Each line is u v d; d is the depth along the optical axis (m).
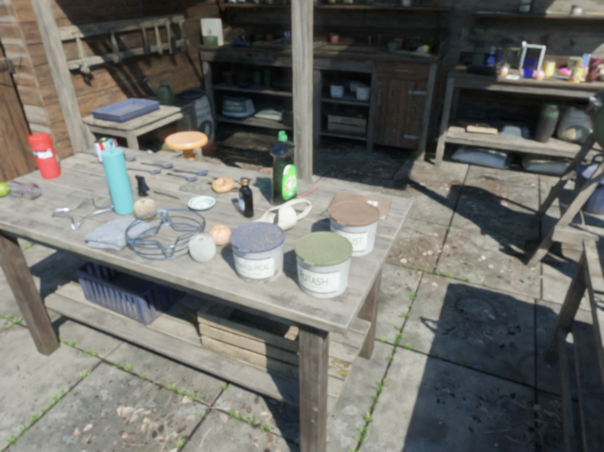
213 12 4.666
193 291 1.354
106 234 1.377
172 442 1.639
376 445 1.619
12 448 1.625
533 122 4.067
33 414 1.751
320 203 1.625
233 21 4.876
